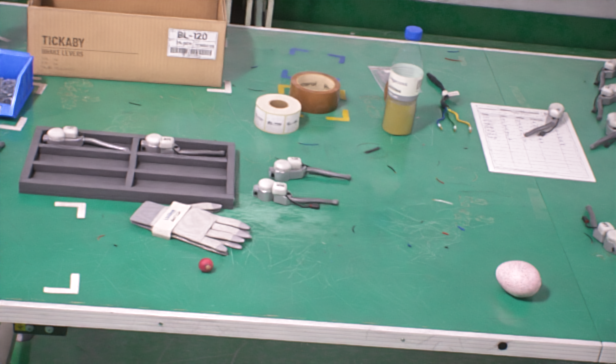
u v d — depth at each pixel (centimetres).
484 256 211.8
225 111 247.2
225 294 192.7
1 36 264.5
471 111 261.2
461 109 261.5
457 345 192.0
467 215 223.2
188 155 226.5
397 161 237.8
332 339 190.1
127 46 249.2
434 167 237.5
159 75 253.2
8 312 184.5
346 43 284.5
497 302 200.1
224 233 204.8
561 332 195.1
